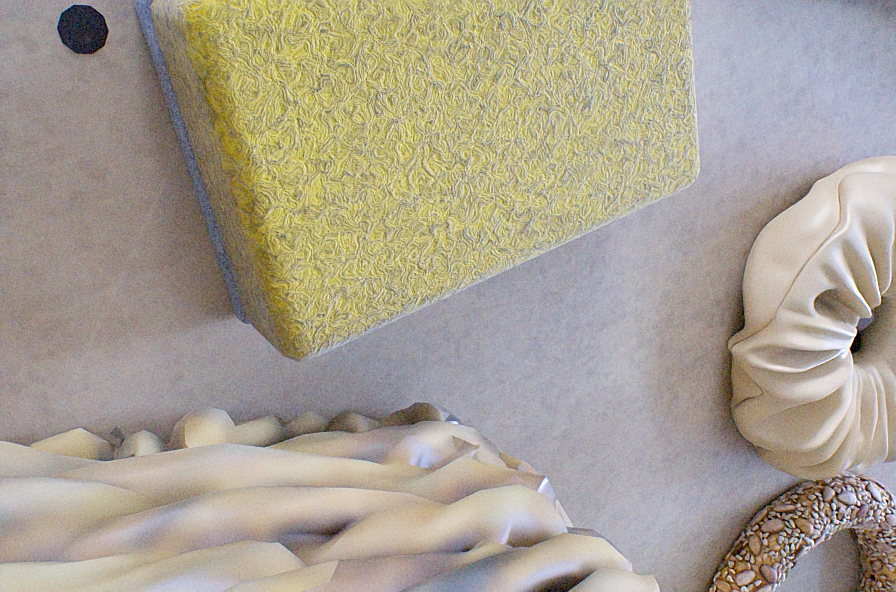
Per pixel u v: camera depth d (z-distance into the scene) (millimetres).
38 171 170
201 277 192
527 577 152
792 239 269
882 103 294
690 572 318
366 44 159
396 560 146
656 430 285
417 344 227
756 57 258
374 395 225
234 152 154
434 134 172
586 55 185
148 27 166
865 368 301
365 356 220
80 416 188
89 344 184
